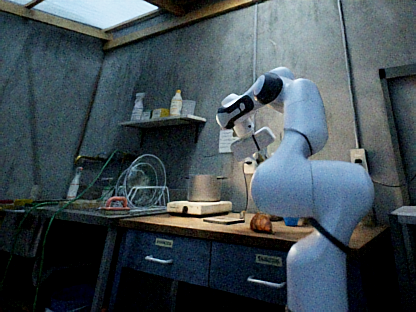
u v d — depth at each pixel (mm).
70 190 2448
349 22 1813
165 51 2684
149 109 2477
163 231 1197
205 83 2254
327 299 481
